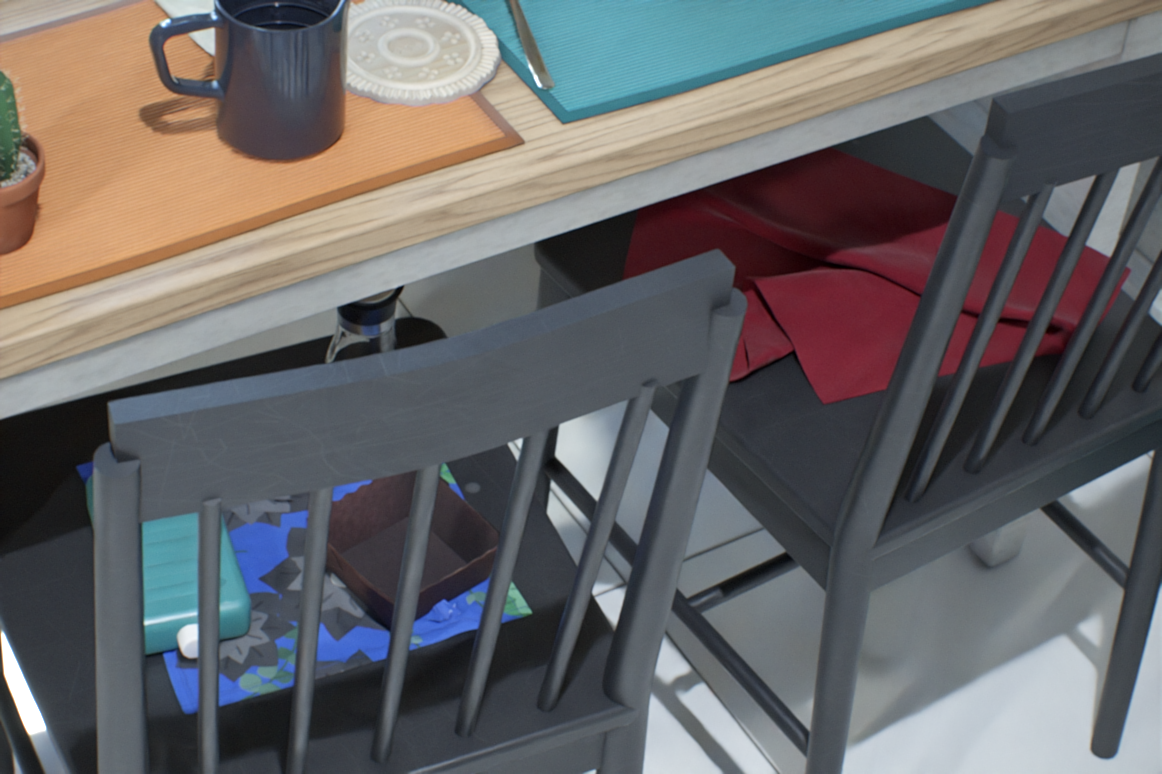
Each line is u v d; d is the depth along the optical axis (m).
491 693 1.741
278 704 1.719
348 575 1.777
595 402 1.444
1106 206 2.190
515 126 1.731
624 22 1.829
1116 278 1.814
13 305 1.555
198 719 1.549
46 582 1.784
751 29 1.835
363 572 1.812
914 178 2.213
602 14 1.835
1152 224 2.654
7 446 1.882
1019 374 1.844
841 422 1.971
